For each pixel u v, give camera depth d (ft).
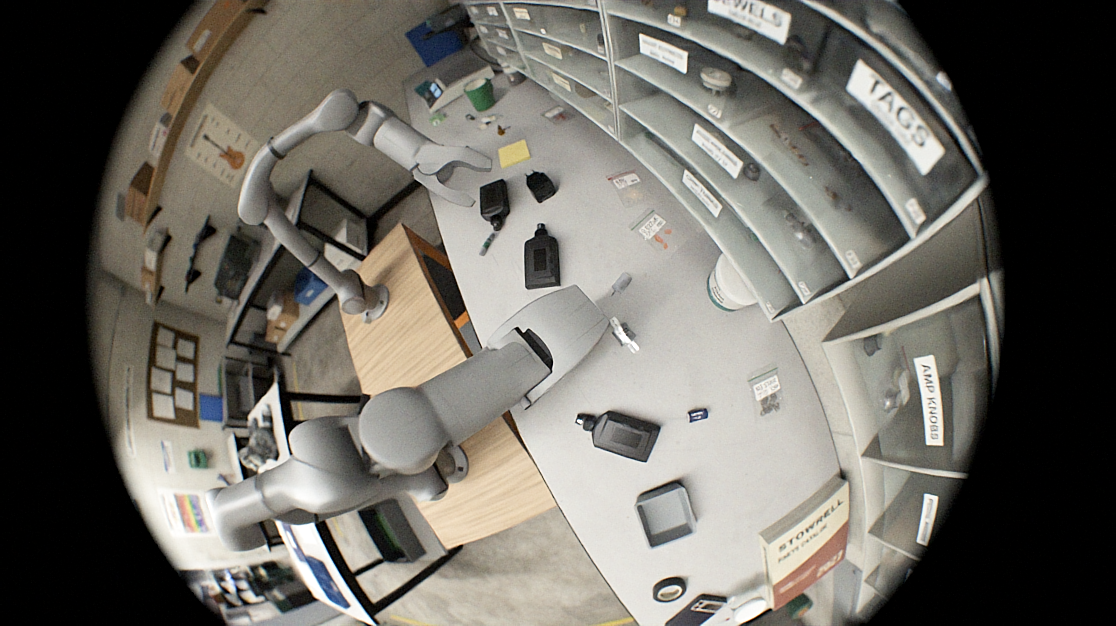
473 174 2.086
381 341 2.035
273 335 5.807
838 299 0.680
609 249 1.566
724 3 0.203
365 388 1.949
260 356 6.507
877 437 0.289
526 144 2.038
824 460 0.777
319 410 5.514
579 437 1.295
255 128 2.487
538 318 0.877
